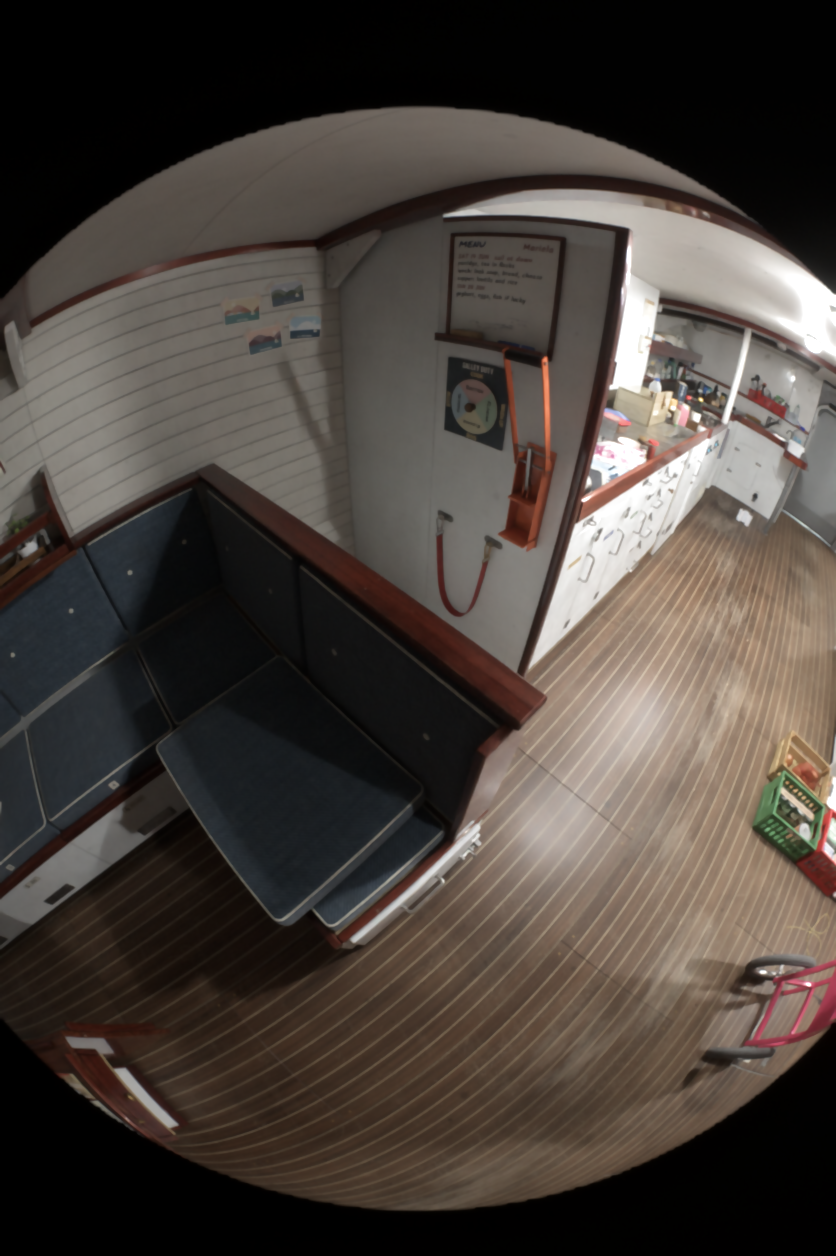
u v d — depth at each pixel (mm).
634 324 1800
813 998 713
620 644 2107
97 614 1246
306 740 1084
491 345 942
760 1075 499
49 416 775
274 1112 713
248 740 1074
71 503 1019
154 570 1354
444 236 806
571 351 849
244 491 1186
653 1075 766
